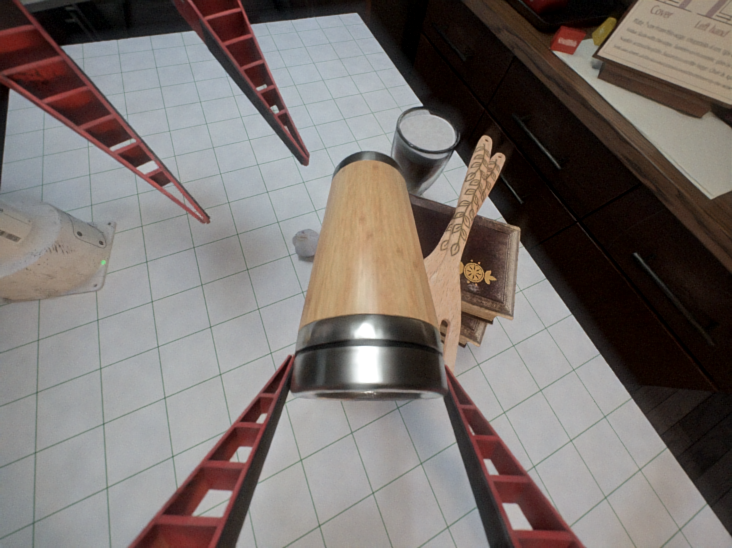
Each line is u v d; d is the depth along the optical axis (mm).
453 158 539
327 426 330
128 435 307
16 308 349
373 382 90
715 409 1081
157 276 384
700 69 419
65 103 104
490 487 82
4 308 348
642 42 428
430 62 784
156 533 68
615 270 508
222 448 89
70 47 561
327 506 299
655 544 314
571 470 336
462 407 112
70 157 451
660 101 452
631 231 461
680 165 395
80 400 316
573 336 409
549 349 397
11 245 293
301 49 637
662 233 423
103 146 106
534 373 381
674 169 394
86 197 424
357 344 99
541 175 589
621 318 529
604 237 506
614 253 499
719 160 410
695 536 321
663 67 436
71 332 344
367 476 313
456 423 109
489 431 103
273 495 298
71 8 958
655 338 485
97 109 114
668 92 440
